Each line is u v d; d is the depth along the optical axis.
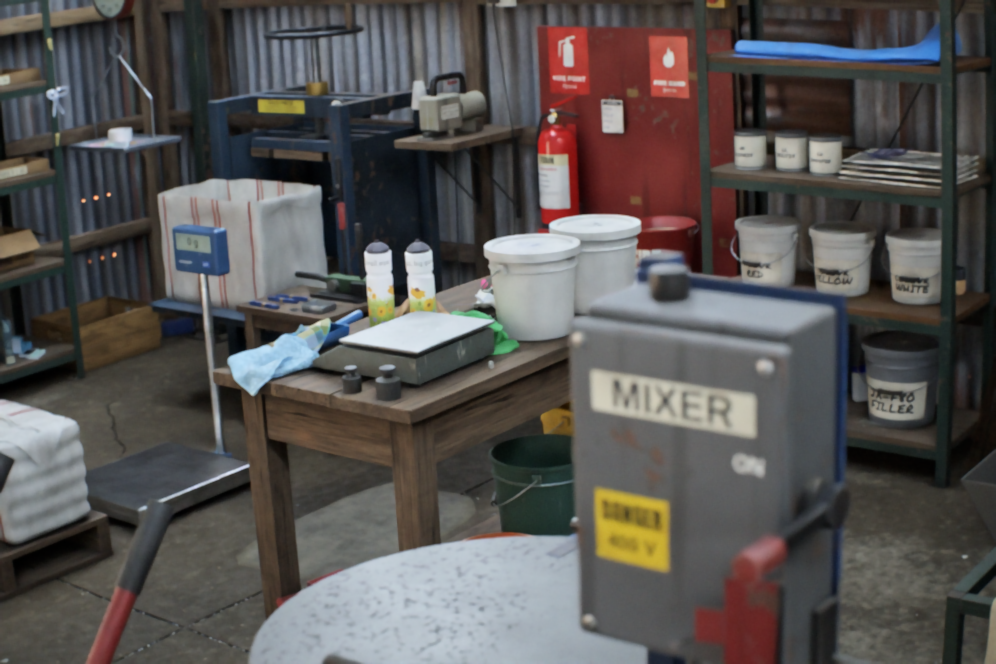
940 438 4.916
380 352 3.450
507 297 3.717
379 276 3.846
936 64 4.701
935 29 4.806
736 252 5.706
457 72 6.033
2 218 6.787
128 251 7.569
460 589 1.965
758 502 1.231
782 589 1.226
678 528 1.285
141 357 6.984
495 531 4.267
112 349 6.908
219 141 6.336
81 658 4.096
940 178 4.824
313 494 5.234
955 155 4.684
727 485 1.245
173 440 5.843
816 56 4.899
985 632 3.946
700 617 1.264
